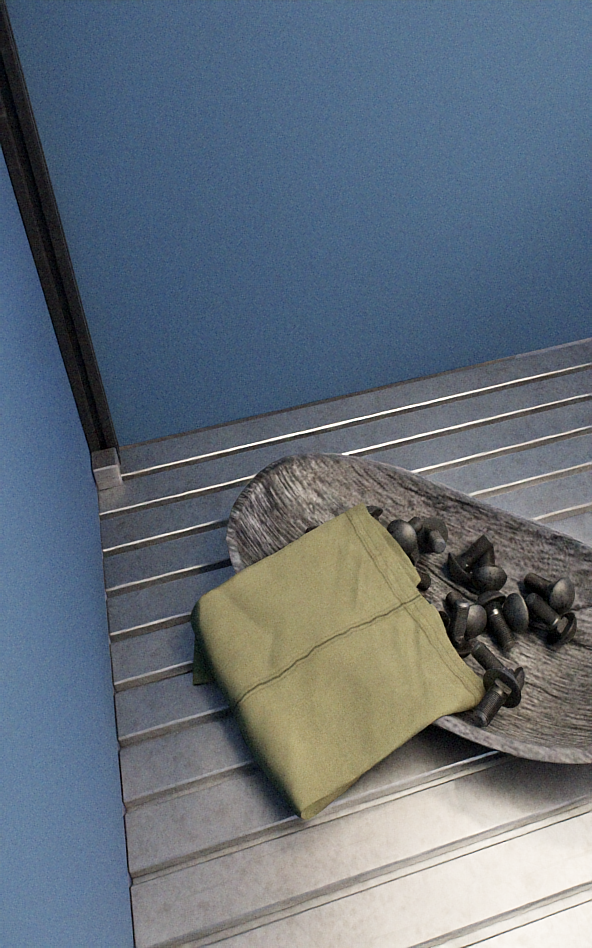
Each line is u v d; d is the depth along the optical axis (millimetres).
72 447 658
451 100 691
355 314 807
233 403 834
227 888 502
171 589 684
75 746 423
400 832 522
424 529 681
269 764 530
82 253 682
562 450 786
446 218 765
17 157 590
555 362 895
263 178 686
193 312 750
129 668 627
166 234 693
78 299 677
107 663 613
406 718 529
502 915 483
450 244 786
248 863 513
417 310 826
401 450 800
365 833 523
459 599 599
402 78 666
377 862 509
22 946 266
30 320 562
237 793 547
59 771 373
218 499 762
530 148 743
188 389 806
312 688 557
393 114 683
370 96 668
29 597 382
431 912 485
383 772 553
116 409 796
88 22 573
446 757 558
